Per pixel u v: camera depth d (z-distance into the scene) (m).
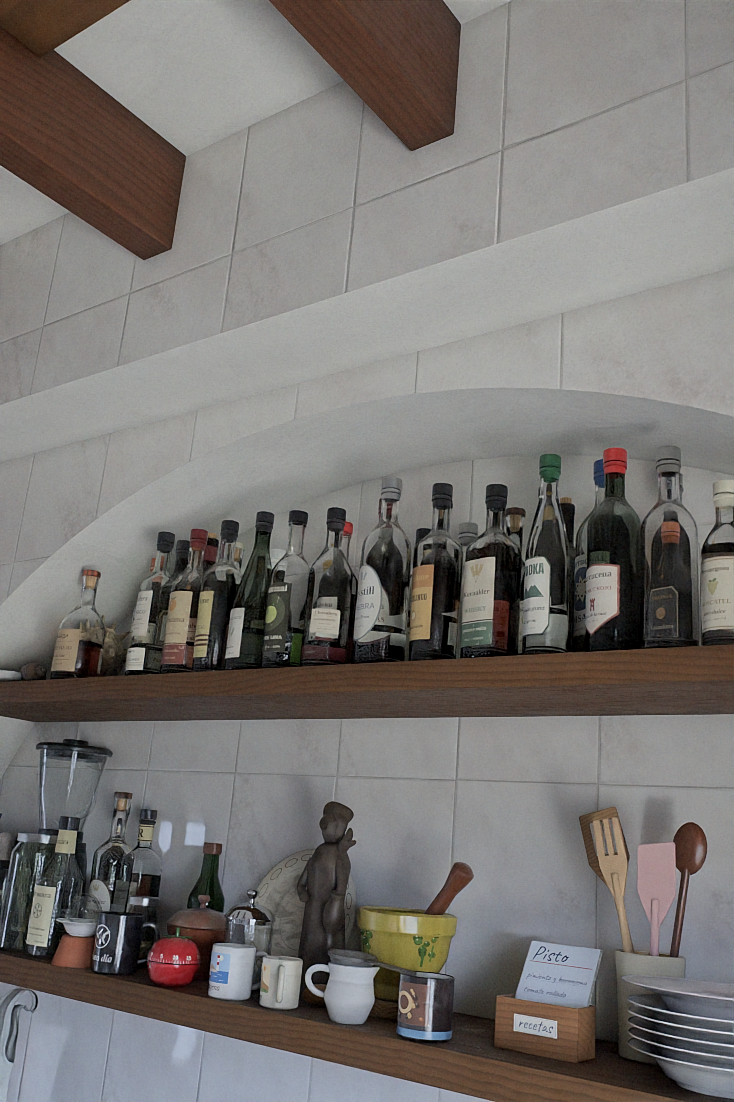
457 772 1.685
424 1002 1.296
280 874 1.820
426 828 1.690
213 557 1.986
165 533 1.952
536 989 1.339
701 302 1.337
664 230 1.261
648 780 1.491
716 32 1.207
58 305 1.935
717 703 1.368
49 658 2.298
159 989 1.555
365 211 1.488
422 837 1.689
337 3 1.217
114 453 2.025
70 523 2.047
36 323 1.965
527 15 1.404
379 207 1.473
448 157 1.417
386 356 1.640
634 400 1.372
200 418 1.894
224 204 1.705
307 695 1.609
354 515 1.985
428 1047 1.266
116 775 2.180
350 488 2.012
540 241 1.304
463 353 1.557
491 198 1.346
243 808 1.940
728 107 1.167
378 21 1.285
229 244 1.665
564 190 1.276
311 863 1.631
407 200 1.442
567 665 1.329
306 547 2.037
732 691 1.273
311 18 1.242
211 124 1.731
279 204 1.616
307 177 1.593
